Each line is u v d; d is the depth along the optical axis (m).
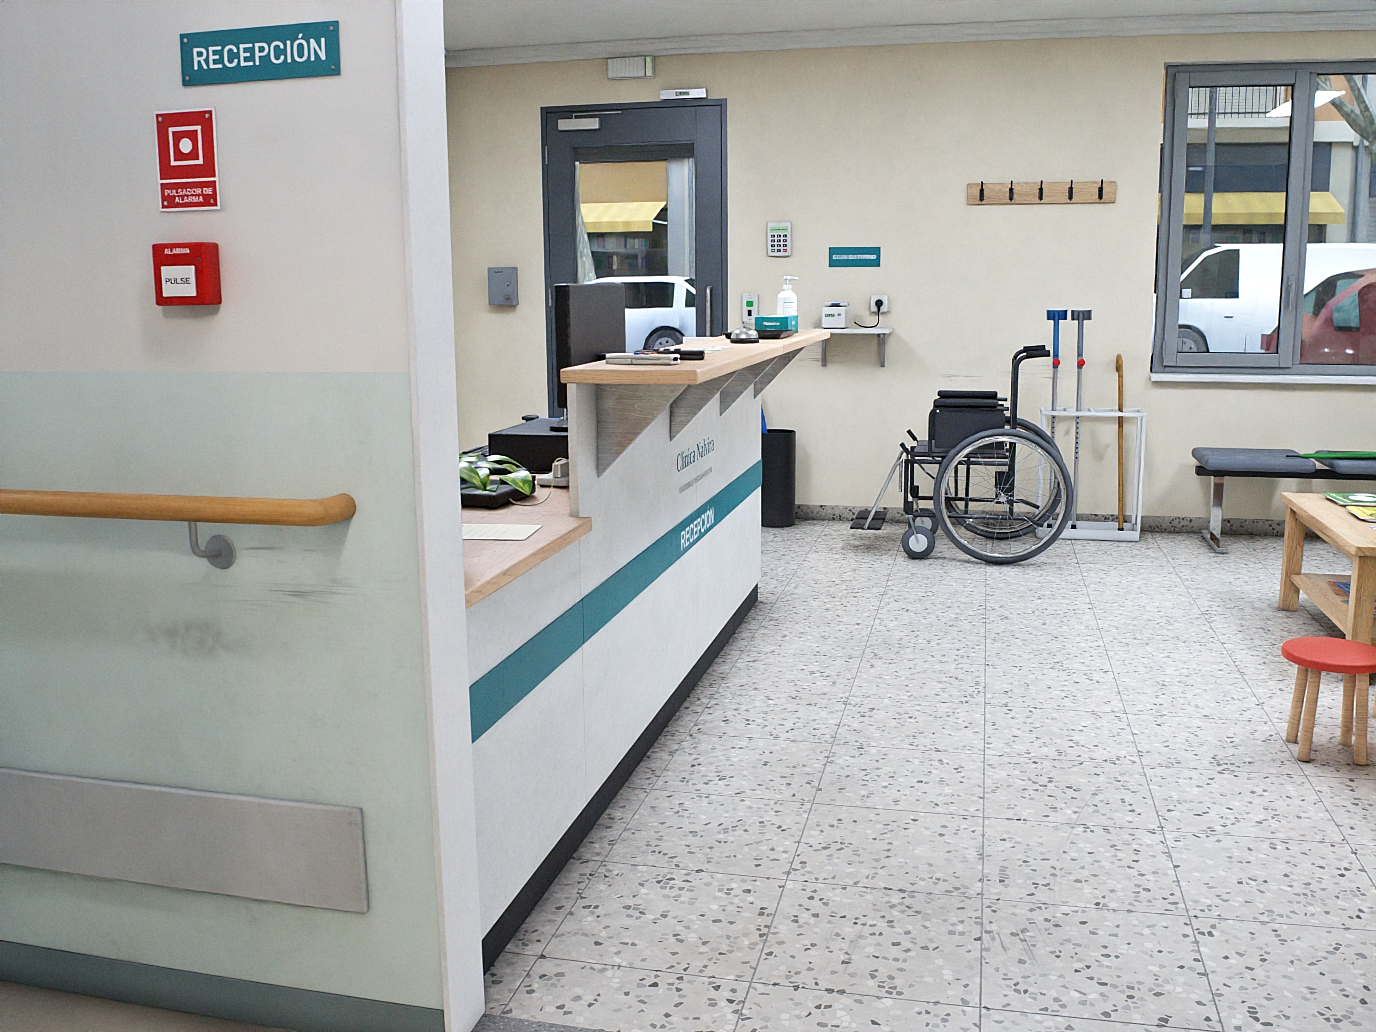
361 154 1.746
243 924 2.035
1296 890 2.481
